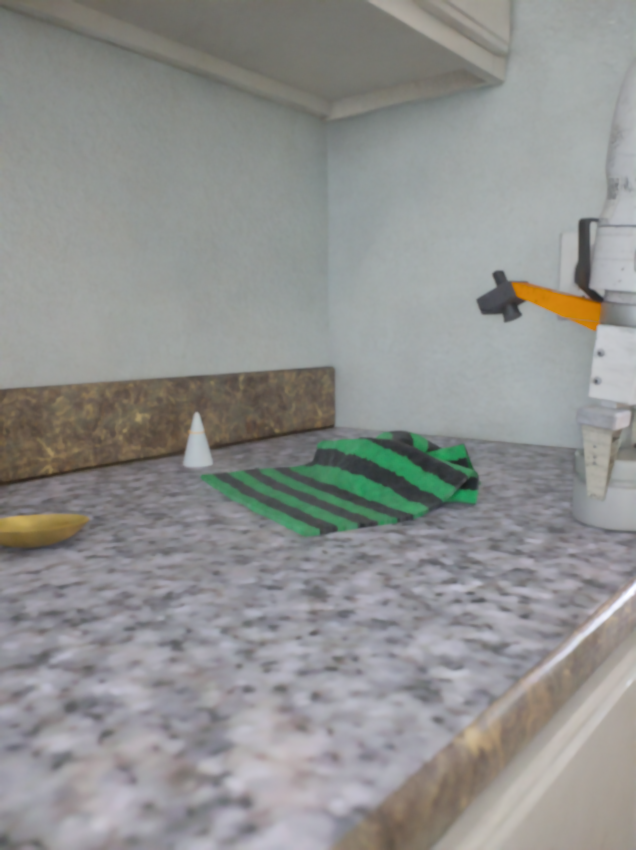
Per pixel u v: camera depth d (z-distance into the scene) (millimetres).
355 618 408
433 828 271
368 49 943
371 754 277
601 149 935
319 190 1186
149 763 272
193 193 983
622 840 500
